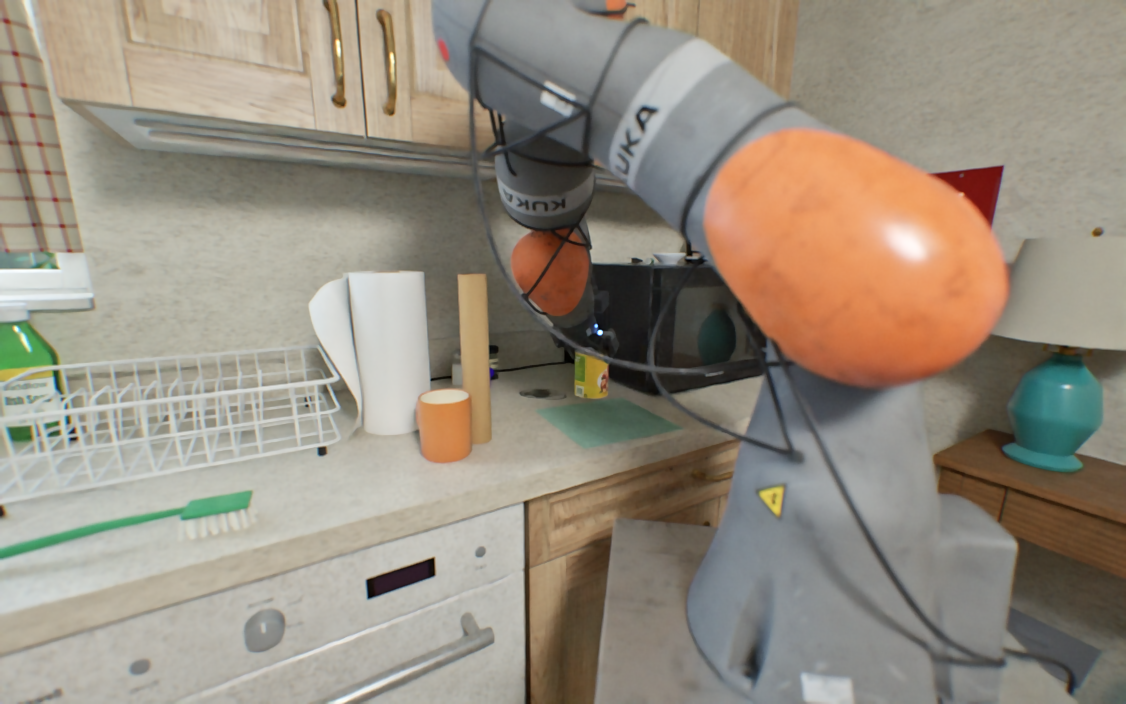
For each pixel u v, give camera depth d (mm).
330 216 1029
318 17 683
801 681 389
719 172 365
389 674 590
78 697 469
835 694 379
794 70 1614
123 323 885
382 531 585
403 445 787
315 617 578
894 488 379
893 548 373
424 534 633
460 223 1181
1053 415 983
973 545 401
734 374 1163
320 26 686
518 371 1282
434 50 773
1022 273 986
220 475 676
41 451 751
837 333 317
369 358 799
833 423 420
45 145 816
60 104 790
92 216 836
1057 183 1115
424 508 609
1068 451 1002
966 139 1247
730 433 434
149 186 867
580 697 899
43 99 806
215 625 522
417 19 756
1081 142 1076
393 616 633
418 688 678
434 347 1187
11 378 761
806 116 354
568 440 814
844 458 396
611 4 483
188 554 500
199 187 904
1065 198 1107
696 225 392
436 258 1166
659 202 429
